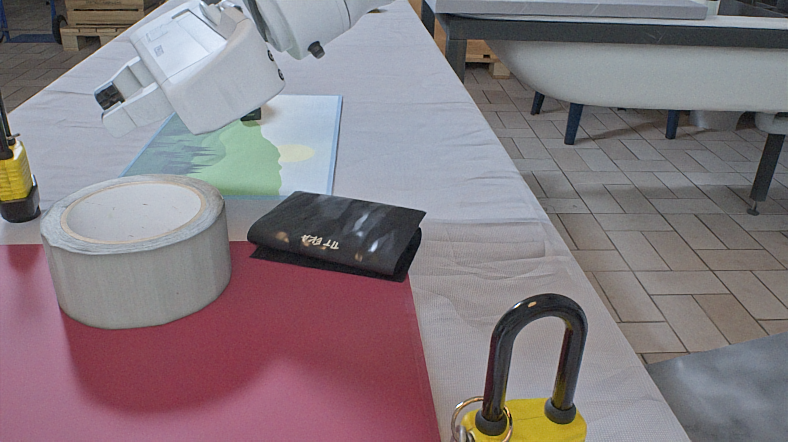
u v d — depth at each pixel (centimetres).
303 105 71.7
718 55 144.1
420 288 40.3
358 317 36.8
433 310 38.2
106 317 34.6
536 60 146.7
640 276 187.4
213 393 30.9
